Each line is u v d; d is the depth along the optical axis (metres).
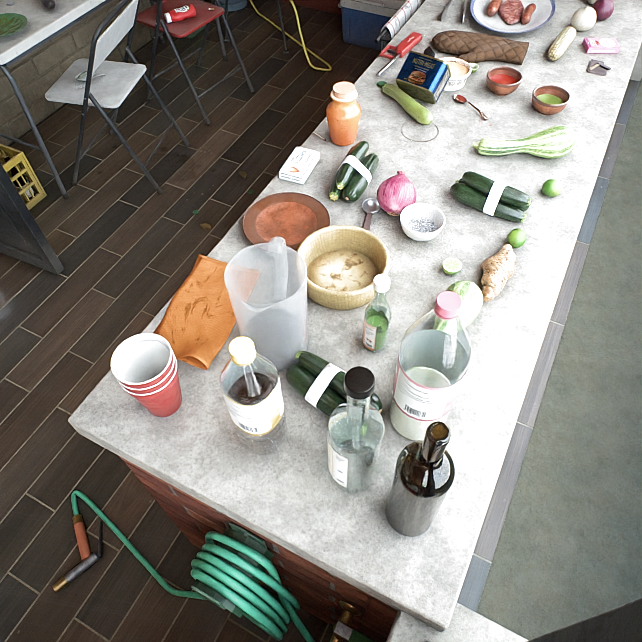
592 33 1.747
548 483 1.796
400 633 0.802
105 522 1.735
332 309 1.110
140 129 3.003
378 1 3.202
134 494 1.799
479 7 1.832
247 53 3.462
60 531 1.733
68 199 2.672
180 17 2.750
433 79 1.453
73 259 2.433
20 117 2.941
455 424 0.954
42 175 2.785
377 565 0.821
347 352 1.048
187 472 0.913
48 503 1.787
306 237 1.142
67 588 1.634
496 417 0.961
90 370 2.087
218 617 1.580
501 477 1.807
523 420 1.926
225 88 3.228
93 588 1.633
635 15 1.811
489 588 1.614
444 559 0.824
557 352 2.096
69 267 2.405
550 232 1.226
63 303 2.285
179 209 2.613
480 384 1.000
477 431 0.946
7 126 2.894
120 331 2.193
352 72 3.303
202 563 1.057
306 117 3.037
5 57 2.082
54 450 1.897
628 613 0.267
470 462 0.913
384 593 0.799
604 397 1.978
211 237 2.497
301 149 1.388
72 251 2.462
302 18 3.722
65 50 3.039
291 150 2.864
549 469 1.824
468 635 0.799
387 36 1.924
